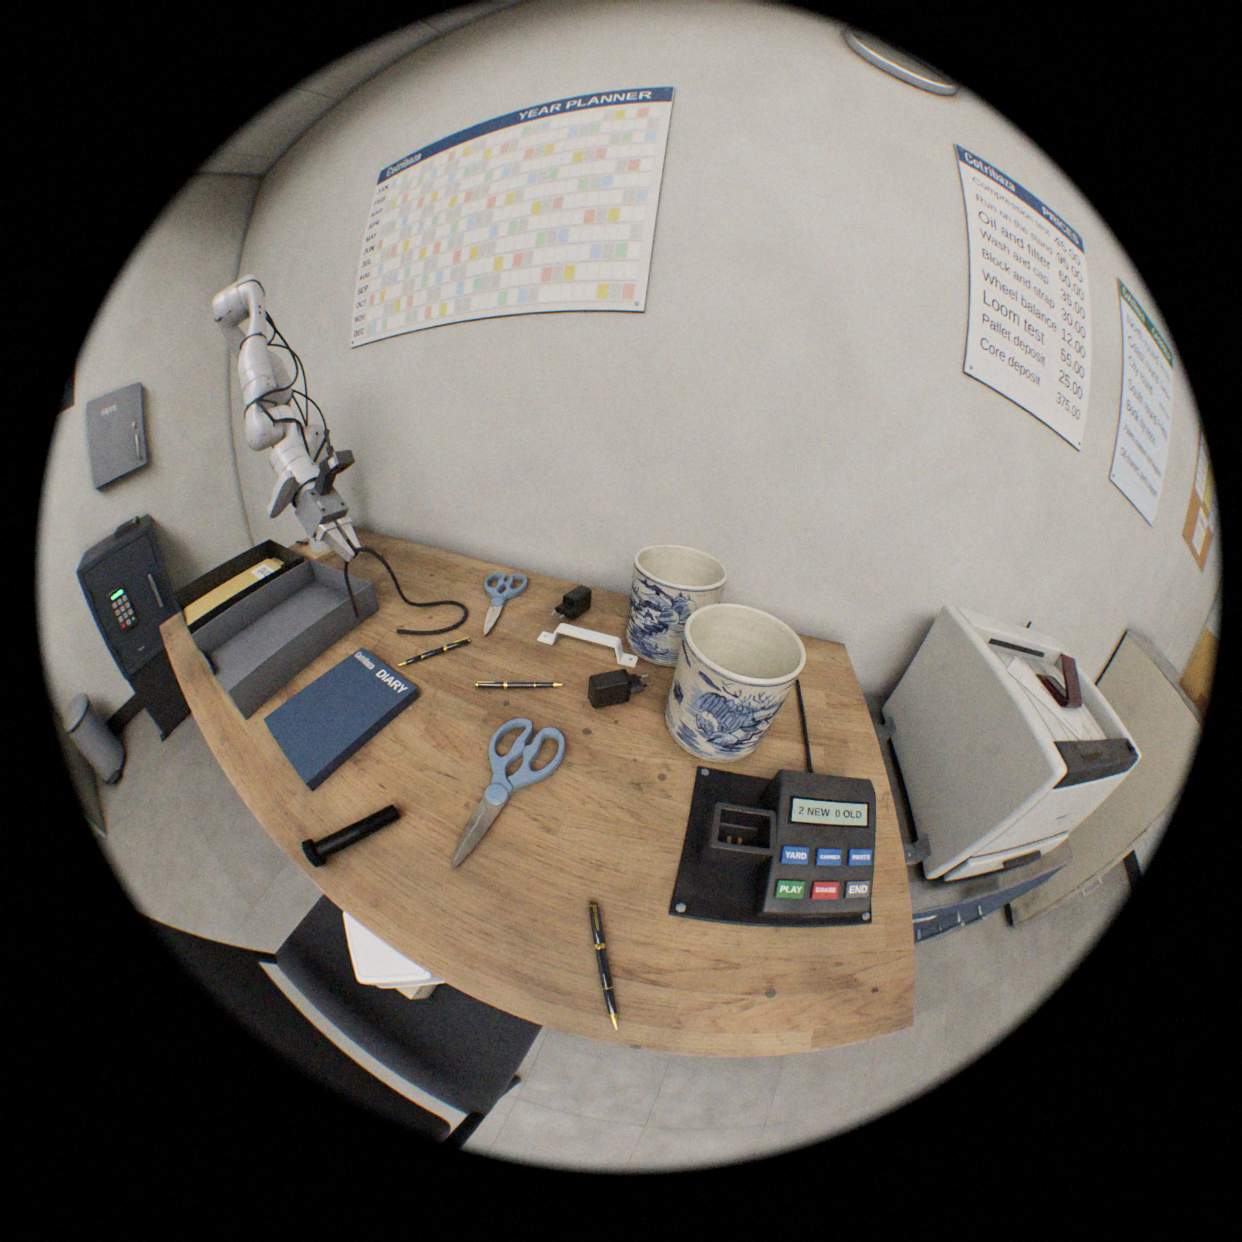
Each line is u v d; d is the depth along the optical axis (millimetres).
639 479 649
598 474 665
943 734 411
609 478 663
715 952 197
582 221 434
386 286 552
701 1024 129
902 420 464
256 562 614
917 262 314
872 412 478
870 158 222
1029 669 380
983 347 333
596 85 235
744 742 382
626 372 565
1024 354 292
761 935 208
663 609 511
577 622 640
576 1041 330
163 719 524
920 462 483
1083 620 421
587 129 313
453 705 431
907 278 339
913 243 296
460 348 607
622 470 649
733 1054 96
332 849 200
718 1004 147
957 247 257
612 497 678
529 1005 138
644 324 518
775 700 352
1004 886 210
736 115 246
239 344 294
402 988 178
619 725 447
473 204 432
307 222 448
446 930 184
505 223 452
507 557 808
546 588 730
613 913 233
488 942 186
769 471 579
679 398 564
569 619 645
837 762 400
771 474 580
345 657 457
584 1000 150
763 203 353
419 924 181
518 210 434
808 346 463
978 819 254
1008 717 277
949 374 392
